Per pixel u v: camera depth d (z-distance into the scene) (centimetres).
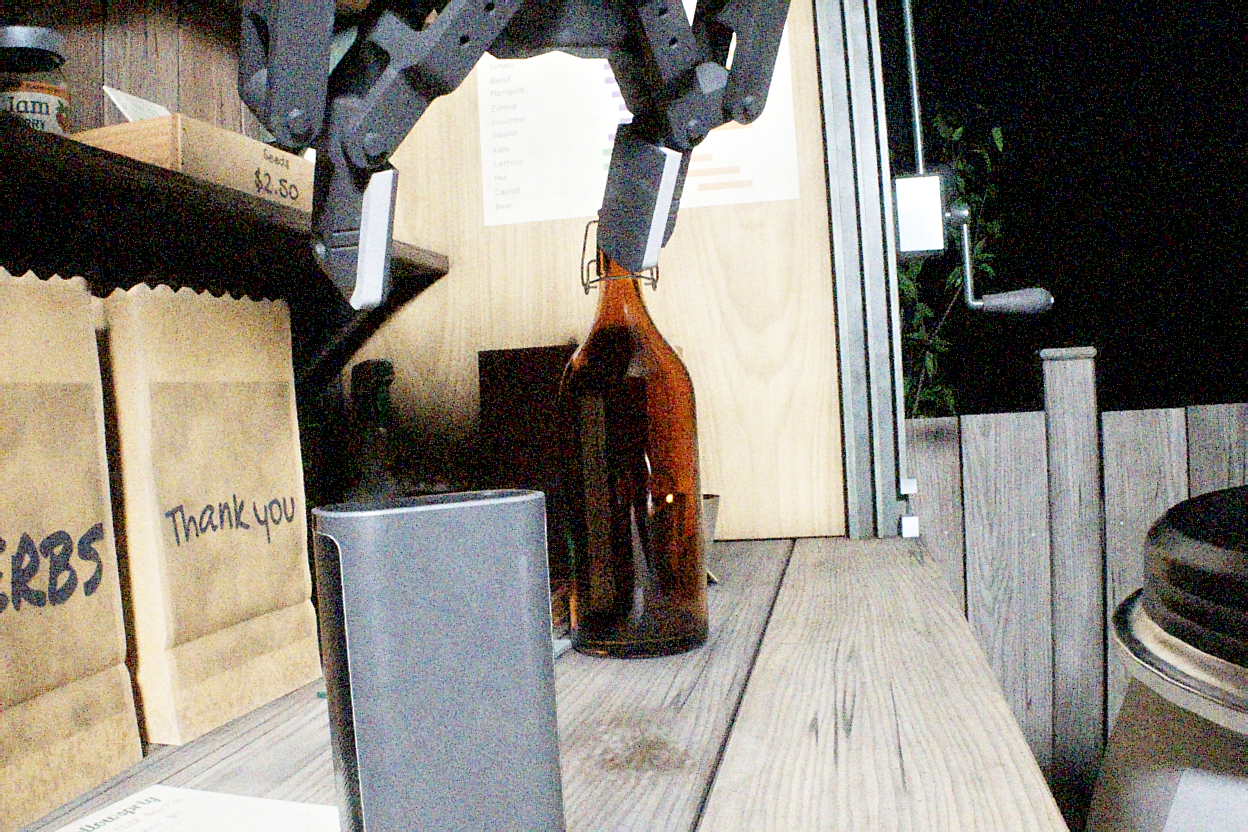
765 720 55.1
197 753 53.4
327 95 23.8
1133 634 41.9
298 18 21.7
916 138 121.4
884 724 52.9
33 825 43.3
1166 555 39.5
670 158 29.6
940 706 55.1
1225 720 32.1
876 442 117.8
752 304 122.8
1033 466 187.0
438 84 24.0
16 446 45.7
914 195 119.6
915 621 75.7
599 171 125.5
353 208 25.6
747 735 52.8
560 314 127.0
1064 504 187.6
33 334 47.0
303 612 67.9
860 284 120.4
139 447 55.2
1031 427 186.8
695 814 44.1
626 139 30.6
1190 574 36.9
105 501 51.8
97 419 51.5
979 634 189.8
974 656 64.7
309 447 133.6
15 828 42.6
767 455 123.2
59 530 47.9
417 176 129.7
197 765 51.5
